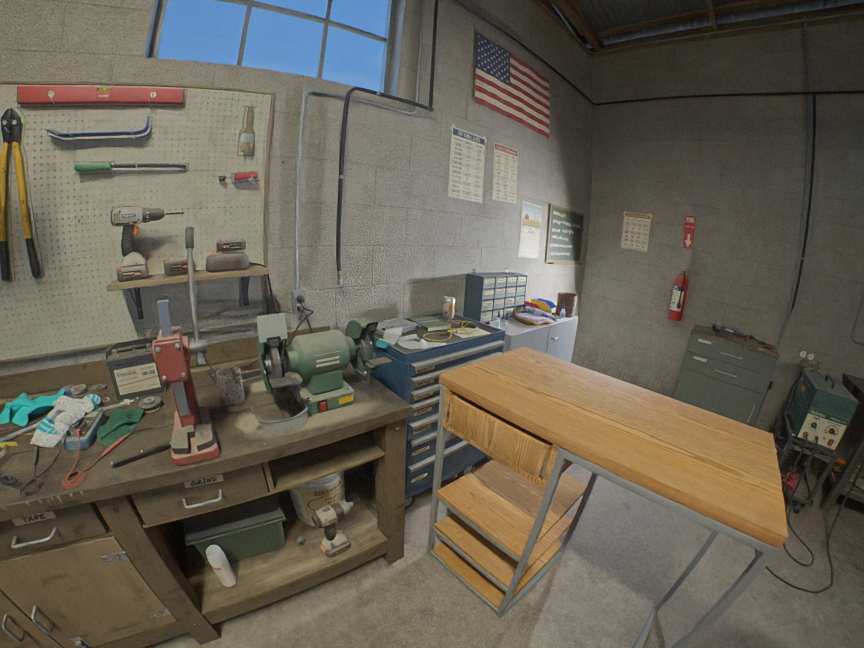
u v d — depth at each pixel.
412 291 1.839
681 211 2.287
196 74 0.874
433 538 1.287
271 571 0.945
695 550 1.136
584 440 0.716
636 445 0.678
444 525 1.245
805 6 1.038
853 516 0.954
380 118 1.441
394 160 1.558
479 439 0.967
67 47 0.536
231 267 1.052
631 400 0.907
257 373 1.135
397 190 1.617
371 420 0.947
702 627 0.418
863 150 1.013
